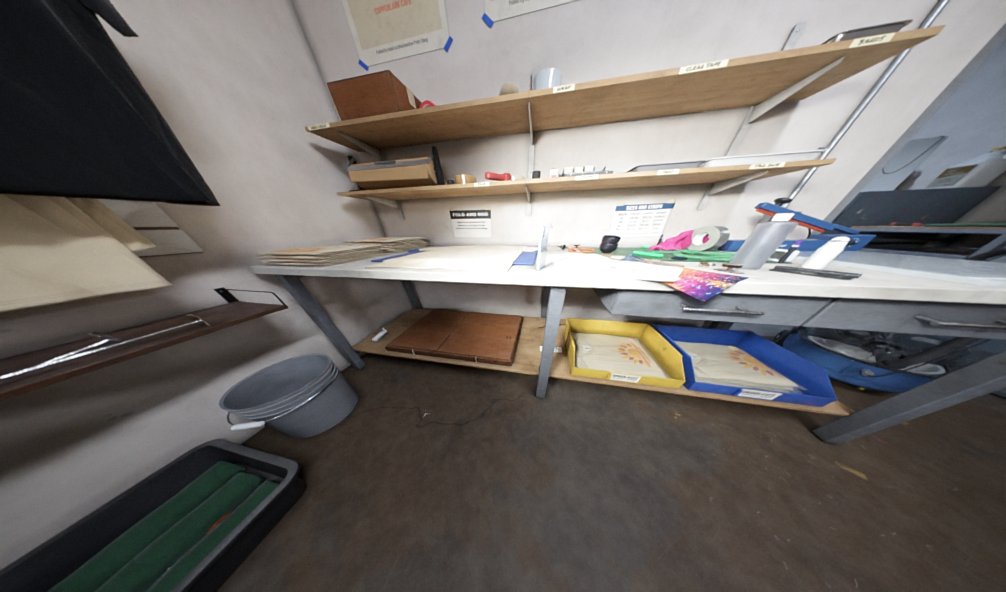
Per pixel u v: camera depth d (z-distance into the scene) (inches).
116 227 17.62
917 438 28.86
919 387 21.85
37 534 17.74
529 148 35.82
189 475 24.15
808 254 25.97
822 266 19.82
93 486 19.89
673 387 31.18
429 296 64.35
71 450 18.77
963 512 21.55
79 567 18.42
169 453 23.99
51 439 17.93
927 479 24.33
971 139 51.52
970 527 20.51
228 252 27.05
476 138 36.79
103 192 14.80
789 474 25.08
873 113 26.65
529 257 28.89
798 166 24.28
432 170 35.52
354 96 29.08
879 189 53.71
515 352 40.86
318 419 29.83
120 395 20.78
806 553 19.12
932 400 21.08
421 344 41.38
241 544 18.79
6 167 12.14
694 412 33.49
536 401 36.20
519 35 28.54
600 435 30.16
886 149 28.26
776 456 27.01
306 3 30.74
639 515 21.82
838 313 17.50
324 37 32.63
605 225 41.41
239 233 27.86
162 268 22.43
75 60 13.19
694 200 36.01
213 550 16.83
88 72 13.55
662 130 31.47
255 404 28.68
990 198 48.66
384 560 19.21
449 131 33.64
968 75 23.76
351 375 43.56
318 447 29.30
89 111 14.06
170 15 21.52
